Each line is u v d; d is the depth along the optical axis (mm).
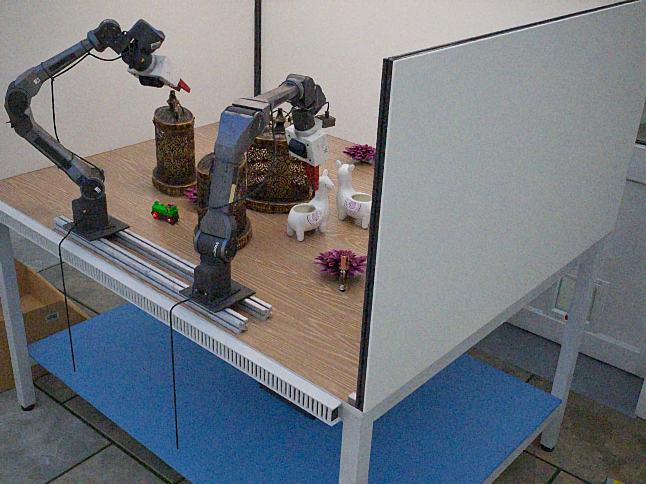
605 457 2661
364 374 1446
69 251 2022
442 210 1445
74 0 2404
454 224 1501
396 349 1491
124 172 2520
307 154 2013
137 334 2784
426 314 1540
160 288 1859
